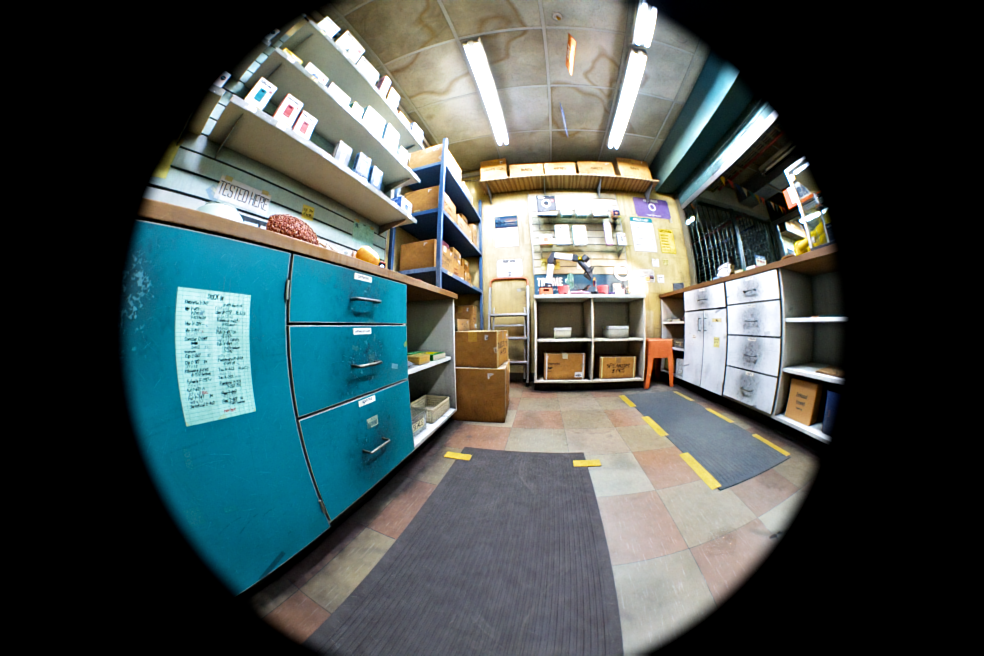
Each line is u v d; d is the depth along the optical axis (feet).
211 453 0.536
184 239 0.426
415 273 4.948
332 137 2.609
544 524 1.712
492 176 7.307
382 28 1.704
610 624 0.483
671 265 6.690
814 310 1.223
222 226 0.645
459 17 1.753
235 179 1.361
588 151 6.576
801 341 1.440
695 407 3.753
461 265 7.510
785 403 1.564
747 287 2.570
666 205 6.560
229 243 0.720
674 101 2.915
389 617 0.640
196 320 0.565
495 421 4.510
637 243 7.003
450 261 5.944
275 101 1.306
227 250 0.716
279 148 1.567
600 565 1.066
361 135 2.784
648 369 5.894
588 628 0.509
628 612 0.530
